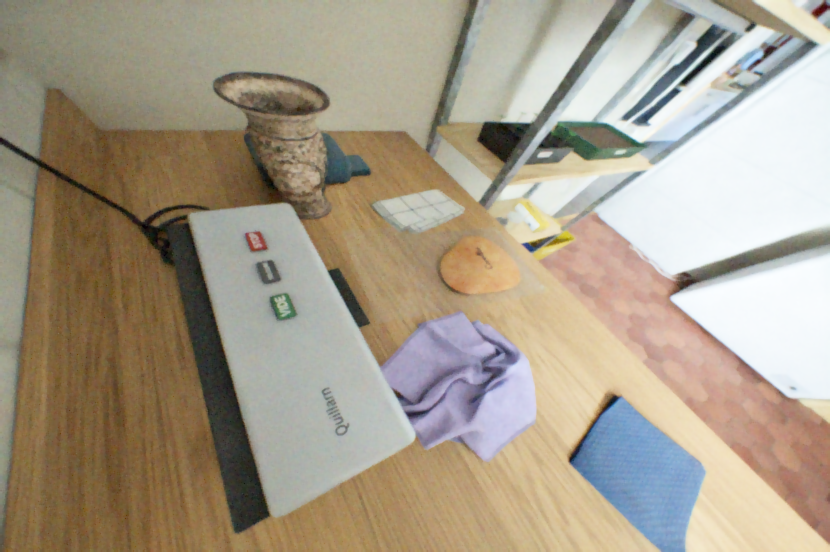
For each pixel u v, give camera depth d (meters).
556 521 0.251
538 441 0.291
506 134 0.618
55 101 0.352
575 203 2.361
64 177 0.269
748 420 1.371
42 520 0.148
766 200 1.480
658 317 1.697
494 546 0.230
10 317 0.194
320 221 0.416
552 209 1.696
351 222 0.430
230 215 0.287
